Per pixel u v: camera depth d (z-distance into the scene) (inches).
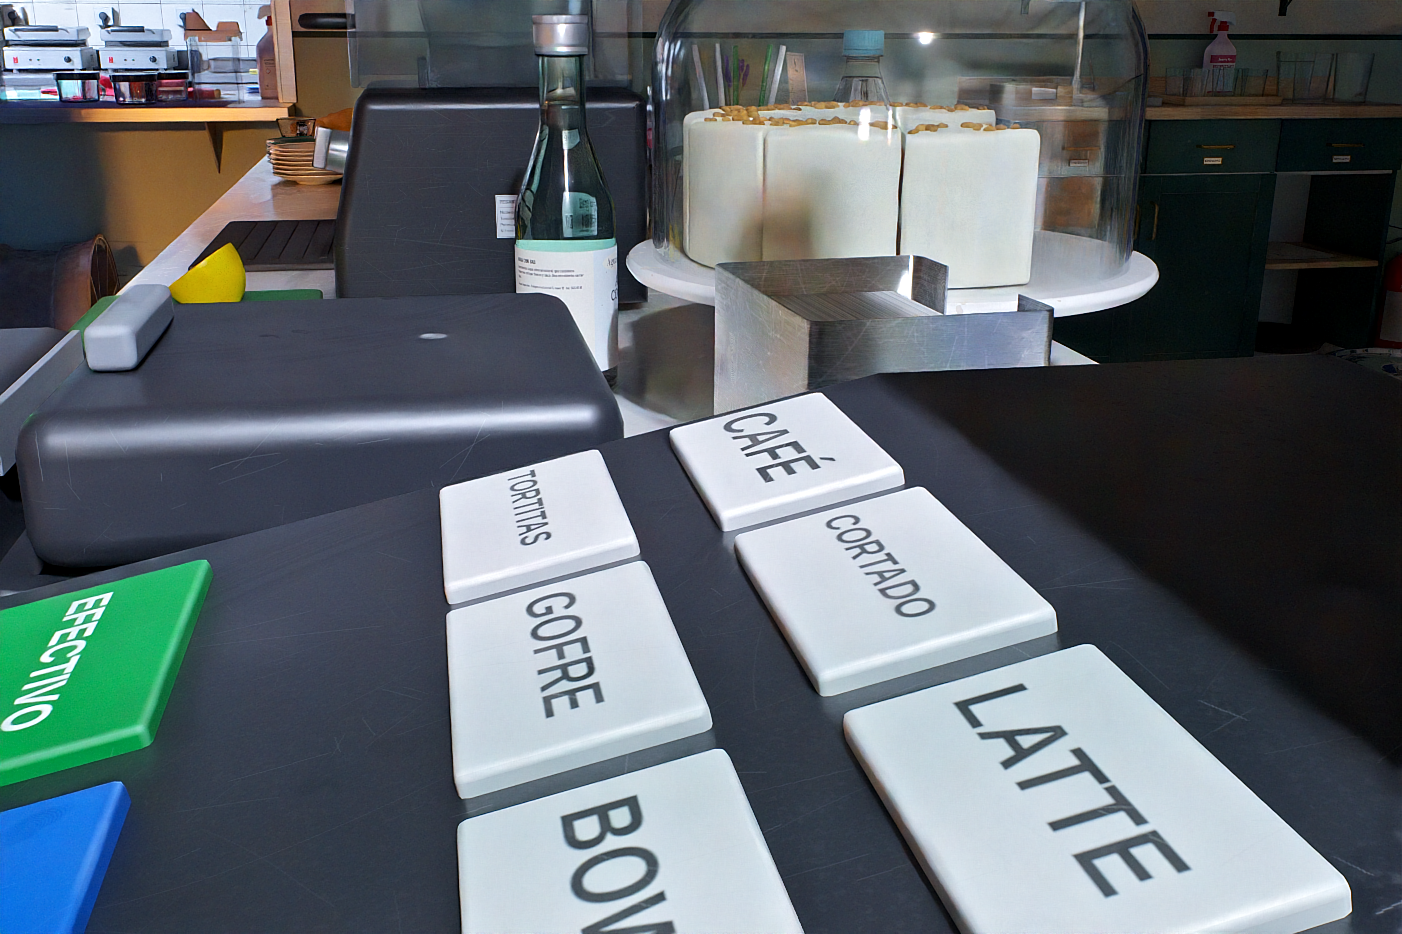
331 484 12.56
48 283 143.34
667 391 34.55
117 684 7.28
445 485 9.63
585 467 9.02
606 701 6.06
